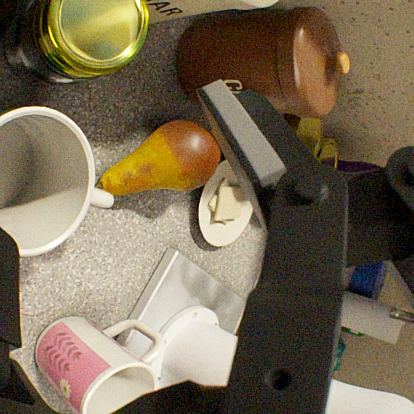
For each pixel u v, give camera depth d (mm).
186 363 375
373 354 1164
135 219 359
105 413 279
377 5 298
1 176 235
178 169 308
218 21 321
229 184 448
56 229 201
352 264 64
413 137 509
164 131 312
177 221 406
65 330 289
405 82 397
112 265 348
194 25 341
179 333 404
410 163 50
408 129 497
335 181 55
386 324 896
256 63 287
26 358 283
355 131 592
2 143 230
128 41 197
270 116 75
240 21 300
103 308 349
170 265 389
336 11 341
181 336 400
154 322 388
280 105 308
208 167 320
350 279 1080
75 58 173
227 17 321
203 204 418
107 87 298
